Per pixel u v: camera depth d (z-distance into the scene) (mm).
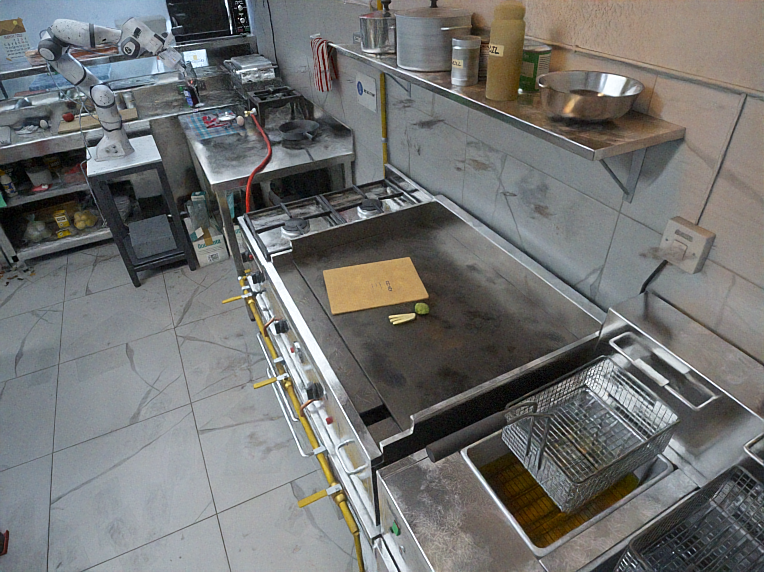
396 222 1656
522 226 1377
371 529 1121
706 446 845
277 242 1683
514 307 1307
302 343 1260
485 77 1156
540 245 1331
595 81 945
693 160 863
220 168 2251
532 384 1079
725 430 800
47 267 3171
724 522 810
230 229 2286
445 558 776
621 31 912
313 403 1435
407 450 983
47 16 5323
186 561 1617
